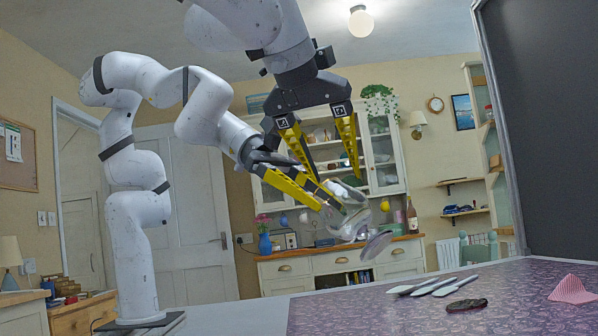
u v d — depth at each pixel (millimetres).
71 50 2863
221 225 3778
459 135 3964
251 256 3912
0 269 2134
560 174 1288
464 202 3895
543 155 1377
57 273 2663
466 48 3927
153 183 1181
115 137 1117
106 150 1100
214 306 1510
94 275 3845
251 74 3941
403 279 1525
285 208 3663
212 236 3781
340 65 4019
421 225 3888
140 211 1096
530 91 1402
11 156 2358
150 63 1021
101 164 3891
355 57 3861
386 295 1260
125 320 1037
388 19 3153
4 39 2386
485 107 2587
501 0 1482
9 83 2420
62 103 3047
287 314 1205
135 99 1147
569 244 1272
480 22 1663
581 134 1151
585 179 1158
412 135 3969
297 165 940
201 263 3741
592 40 1032
